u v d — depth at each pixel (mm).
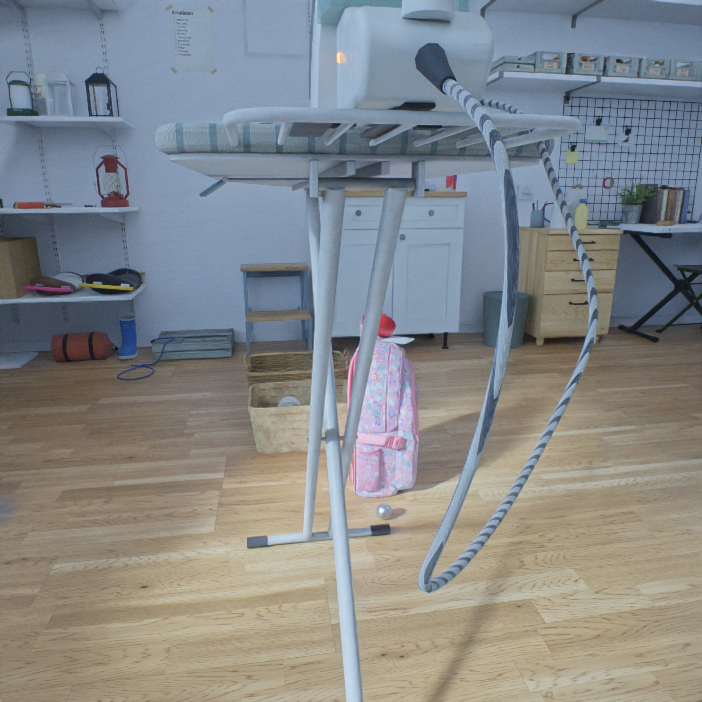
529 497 1498
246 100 2791
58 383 2429
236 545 1291
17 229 2776
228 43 2705
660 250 3420
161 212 2871
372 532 1315
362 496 1499
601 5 2777
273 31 2723
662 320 3549
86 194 2786
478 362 2739
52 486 1553
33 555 1248
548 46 2965
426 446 1810
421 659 967
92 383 2429
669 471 1635
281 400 1843
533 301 3035
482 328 3350
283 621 1056
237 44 2713
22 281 2588
